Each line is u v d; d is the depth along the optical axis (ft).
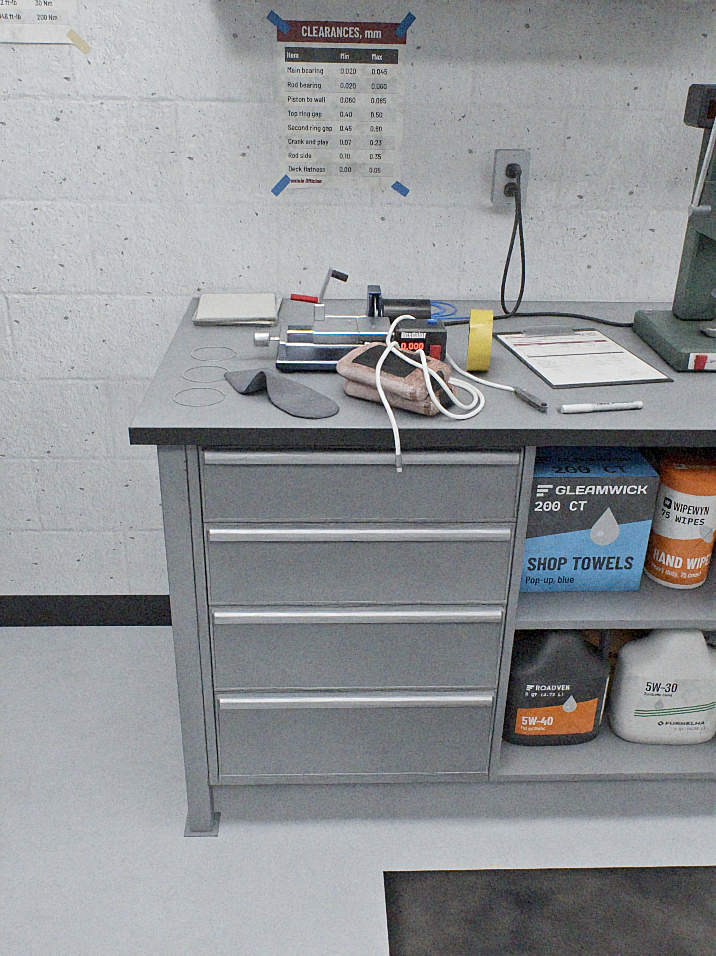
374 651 5.257
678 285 5.799
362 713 5.460
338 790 6.217
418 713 5.477
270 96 6.034
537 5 5.851
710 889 5.506
